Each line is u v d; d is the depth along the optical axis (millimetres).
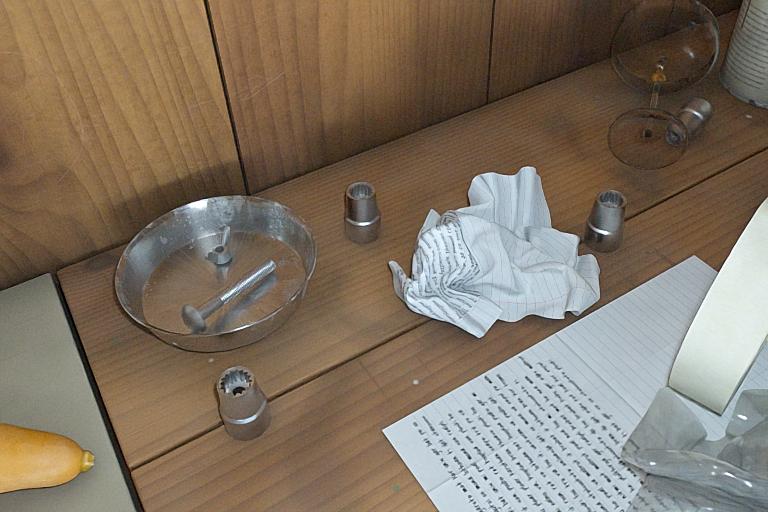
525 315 509
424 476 425
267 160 632
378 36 617
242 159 617
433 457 434
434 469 428
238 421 435
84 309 540
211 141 590
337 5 576
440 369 485
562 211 603
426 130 702
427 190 631
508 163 656
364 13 595
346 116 651
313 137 645
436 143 685
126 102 529
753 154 657
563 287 512
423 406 463
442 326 513
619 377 472
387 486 423
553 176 639
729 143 666
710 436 437
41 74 483
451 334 508
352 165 664
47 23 466
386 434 448
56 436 424
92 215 570
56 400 478
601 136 683
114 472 436
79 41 484
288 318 507
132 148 554
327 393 474
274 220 567
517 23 698
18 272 564
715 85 745
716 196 609
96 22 483
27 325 530
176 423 461
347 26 594
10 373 497
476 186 546
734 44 712
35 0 454
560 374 476
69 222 562
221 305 505
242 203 569
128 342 514
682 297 523
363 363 491
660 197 612
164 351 506
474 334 497
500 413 456
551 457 431
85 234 577
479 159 663
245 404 428
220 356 501
